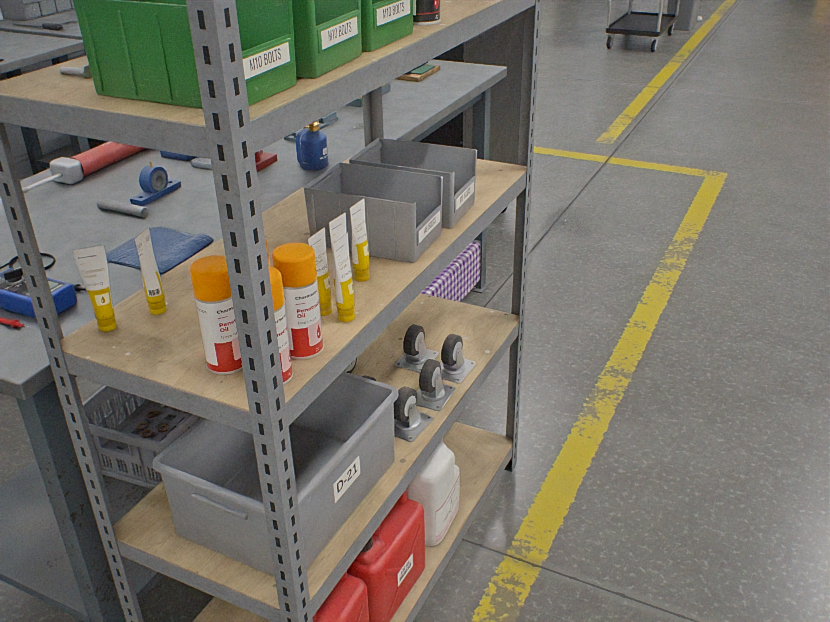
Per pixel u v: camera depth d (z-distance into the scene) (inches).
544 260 143.81
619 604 80.55
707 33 290.88
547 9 334.09
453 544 82.89
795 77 239.89
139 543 61.05
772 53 264.53
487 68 118.60
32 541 77.44
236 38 36.84
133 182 83.28
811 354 116.99
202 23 35.78
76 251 52.28
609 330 123.68
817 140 193.35
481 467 92.23
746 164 181.11
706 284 135.15
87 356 52.39
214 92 37.26
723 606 80.07
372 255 63.58
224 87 36.88
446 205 66.48
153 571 73.97
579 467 97.70
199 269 47.31
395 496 66.03
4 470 99.54
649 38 286.30
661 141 195.18
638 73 247.47
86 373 52.82
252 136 39.54
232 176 39.15
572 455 99.57
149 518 63.24
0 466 100.19
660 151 189.36
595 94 229.64
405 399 69.55
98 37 41.35
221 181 39.62
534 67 73.72
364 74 47.68
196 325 55.36
